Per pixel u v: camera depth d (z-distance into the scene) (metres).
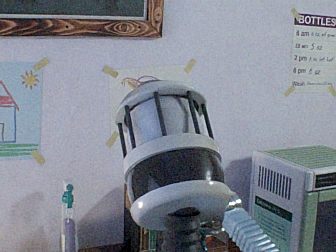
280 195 1.882
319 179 1.775
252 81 2.042
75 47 1.727
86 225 1.841
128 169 0.840
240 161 2.076
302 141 2.195
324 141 2.248
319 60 2.167
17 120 1.680
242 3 1.970
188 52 1.906
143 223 0.841
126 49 1.804
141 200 0.800
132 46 1.812
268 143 2.121
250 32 2.005
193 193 0.786
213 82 1.969
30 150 1.714
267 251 1.375
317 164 1.842
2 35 1.600
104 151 1.828
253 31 2.010
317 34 2.142
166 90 0.861
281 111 2.124
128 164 0.837
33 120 1.703
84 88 1.762
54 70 1.709
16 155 1.696
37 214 1.758
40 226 1.768
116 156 1.850
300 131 2.182
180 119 0.854
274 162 1.903
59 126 1.745
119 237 1.903
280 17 2.053
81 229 1.835
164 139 0.817
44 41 1.680
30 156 1.717
